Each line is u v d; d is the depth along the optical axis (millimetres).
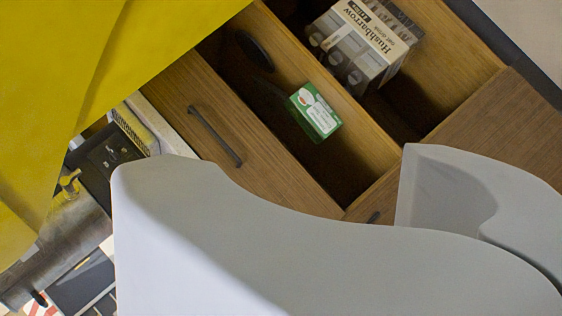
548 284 117
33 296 1611
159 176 164
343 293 111
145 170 172
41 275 1612
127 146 1658
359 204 1507
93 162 1638
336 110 1690
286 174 1504
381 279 116
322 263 120
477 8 1768
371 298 110
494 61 1673
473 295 113
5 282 1564
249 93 2085
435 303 110
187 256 123
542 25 1643
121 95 1052
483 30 1752
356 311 107
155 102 1511
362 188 1886
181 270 125
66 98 944
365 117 1609
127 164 181
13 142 927
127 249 148
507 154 1587
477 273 119
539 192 153
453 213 172
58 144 994
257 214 136
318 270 118
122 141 1660
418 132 2179
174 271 127
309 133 1738
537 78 1734
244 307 111
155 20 998
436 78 1907
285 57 1718
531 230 135
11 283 1572
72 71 919
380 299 110
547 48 1679
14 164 956
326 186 2096
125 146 1657
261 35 1743
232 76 2103
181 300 128
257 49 1793
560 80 1716
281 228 131
